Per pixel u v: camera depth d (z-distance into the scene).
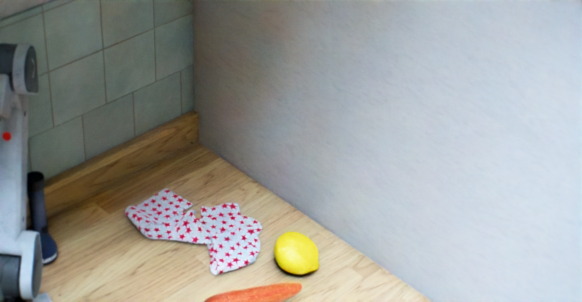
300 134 1.796
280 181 1.885
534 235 1.507
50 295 1.680
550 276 1.515
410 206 1.669
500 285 1.593
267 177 1.908
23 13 1.621
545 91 1.400
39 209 1.684
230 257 1.741
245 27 1.793
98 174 1.861
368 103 1.649
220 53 1.869
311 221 1.843
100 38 1.747
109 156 1.862
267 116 1.842
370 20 1.578
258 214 1.851
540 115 1.420
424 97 1.559
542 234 1.496
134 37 1.797
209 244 1.783
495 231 1.559
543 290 1.535
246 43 1.808
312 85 1.727
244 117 1.890
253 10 1.762
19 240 1.483
